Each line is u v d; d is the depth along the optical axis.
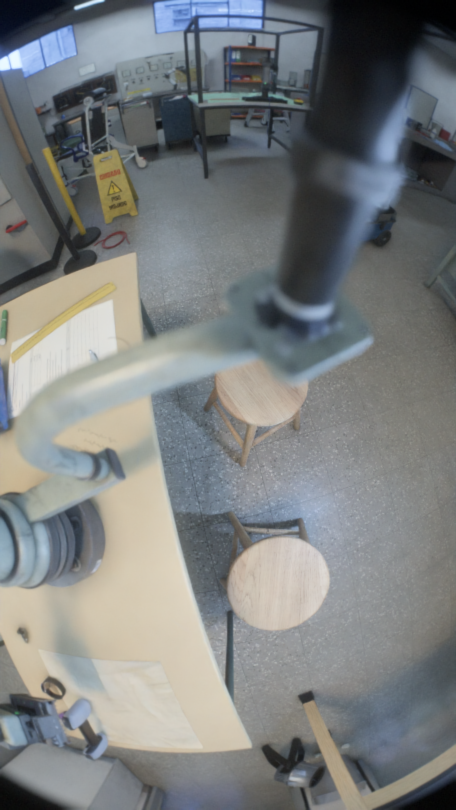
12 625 0.291
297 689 0.769
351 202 0.053
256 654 0.857
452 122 2.297
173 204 1.820
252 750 0.579
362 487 1.110
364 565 0.989
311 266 0.080
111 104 2.136
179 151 2.355
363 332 0.115
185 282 1.490
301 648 0.861
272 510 1.086
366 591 0.945
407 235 1.771
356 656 0.820
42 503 0.254
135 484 0.404
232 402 0.768
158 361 0.112
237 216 1.736
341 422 1.211
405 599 0.910
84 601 0.332
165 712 0.252
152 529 0.381
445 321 1.444
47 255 1.460
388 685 0.715
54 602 0.325
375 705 0.664
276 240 1.632
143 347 0.113
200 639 0.320
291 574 0.614
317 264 0.078
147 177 2.066
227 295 0.122
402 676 0.727
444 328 1.422
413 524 1.039
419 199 2.134
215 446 1.177
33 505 0.252
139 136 2.058
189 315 1.406
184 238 1.641
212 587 0.974
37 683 0.240
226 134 2.302
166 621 0.330
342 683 0.762
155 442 0.428
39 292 0.550
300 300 0.097
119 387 0.111
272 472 1.139
